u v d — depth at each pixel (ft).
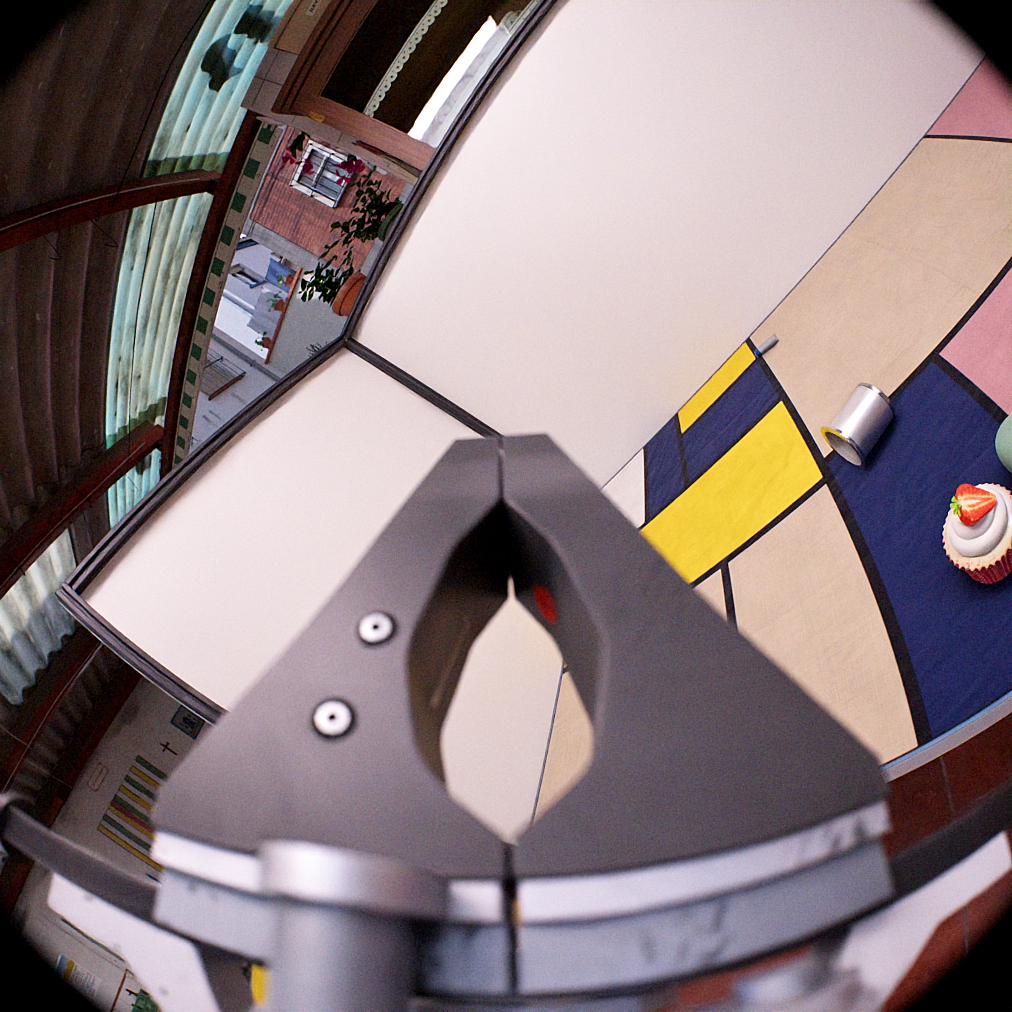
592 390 3.110
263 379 24.849
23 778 6.452
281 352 25.215
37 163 2.315
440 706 0.238
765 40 1.516
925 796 1.812
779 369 2.140
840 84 1.524
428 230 2.687
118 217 3.990
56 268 3.593
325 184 19.790
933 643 0.806
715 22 1.537
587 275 2.671
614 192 2.335
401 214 2.590
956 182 1.188
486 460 0.297
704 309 2.617
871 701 0.891
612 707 0.164
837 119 1.672
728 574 1.741
